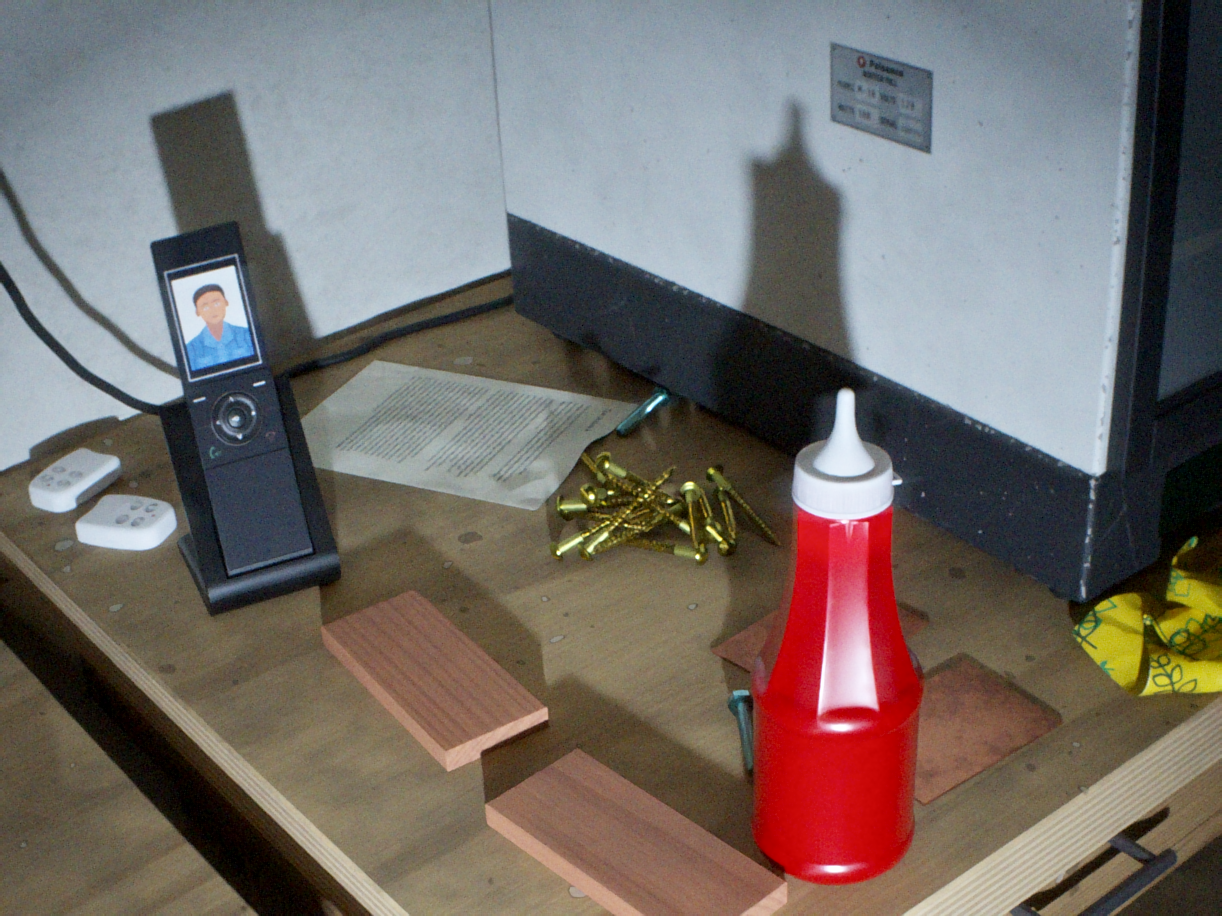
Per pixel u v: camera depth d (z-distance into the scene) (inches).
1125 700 35.72
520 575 40.60
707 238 42.01
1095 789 33.75
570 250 46.71
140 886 33.25
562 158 45.19
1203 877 66.72
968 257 35.56
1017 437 36.73
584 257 46.34
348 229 50.11
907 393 38.88
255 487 39.20
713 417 45.92
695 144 40.81
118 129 44.15
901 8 33.84
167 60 44.03
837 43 35.68
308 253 49.67
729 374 43.63
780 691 30.16
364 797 34.84
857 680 29.57
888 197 36.62
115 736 53.31
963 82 33.49
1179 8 29.36
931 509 39.85
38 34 41.43
